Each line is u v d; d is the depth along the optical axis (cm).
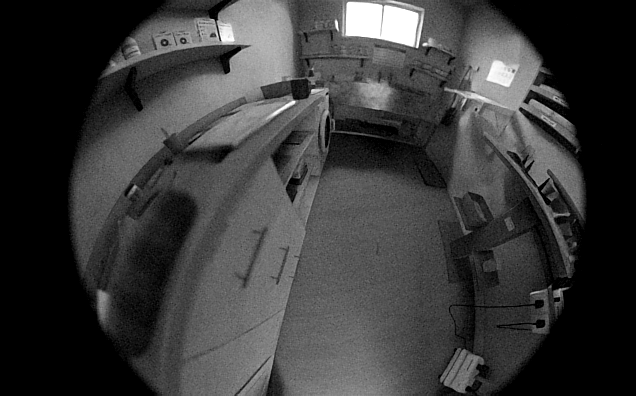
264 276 37.8
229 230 22.3
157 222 7.8
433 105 102.6
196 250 12.4
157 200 8.3
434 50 69.1
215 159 24.2
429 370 28.5
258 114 36.7
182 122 33.8
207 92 39.8
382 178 138.2
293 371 39.6
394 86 134.8
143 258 5.2
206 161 24.2
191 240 12.4
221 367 10.7
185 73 22.4
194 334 9.1
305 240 97.4
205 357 8.4
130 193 13.7
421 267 80.1
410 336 50.5
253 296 30.7
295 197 78.5
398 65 107.0
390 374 34.5
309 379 36.3
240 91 61.8
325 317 64.7
